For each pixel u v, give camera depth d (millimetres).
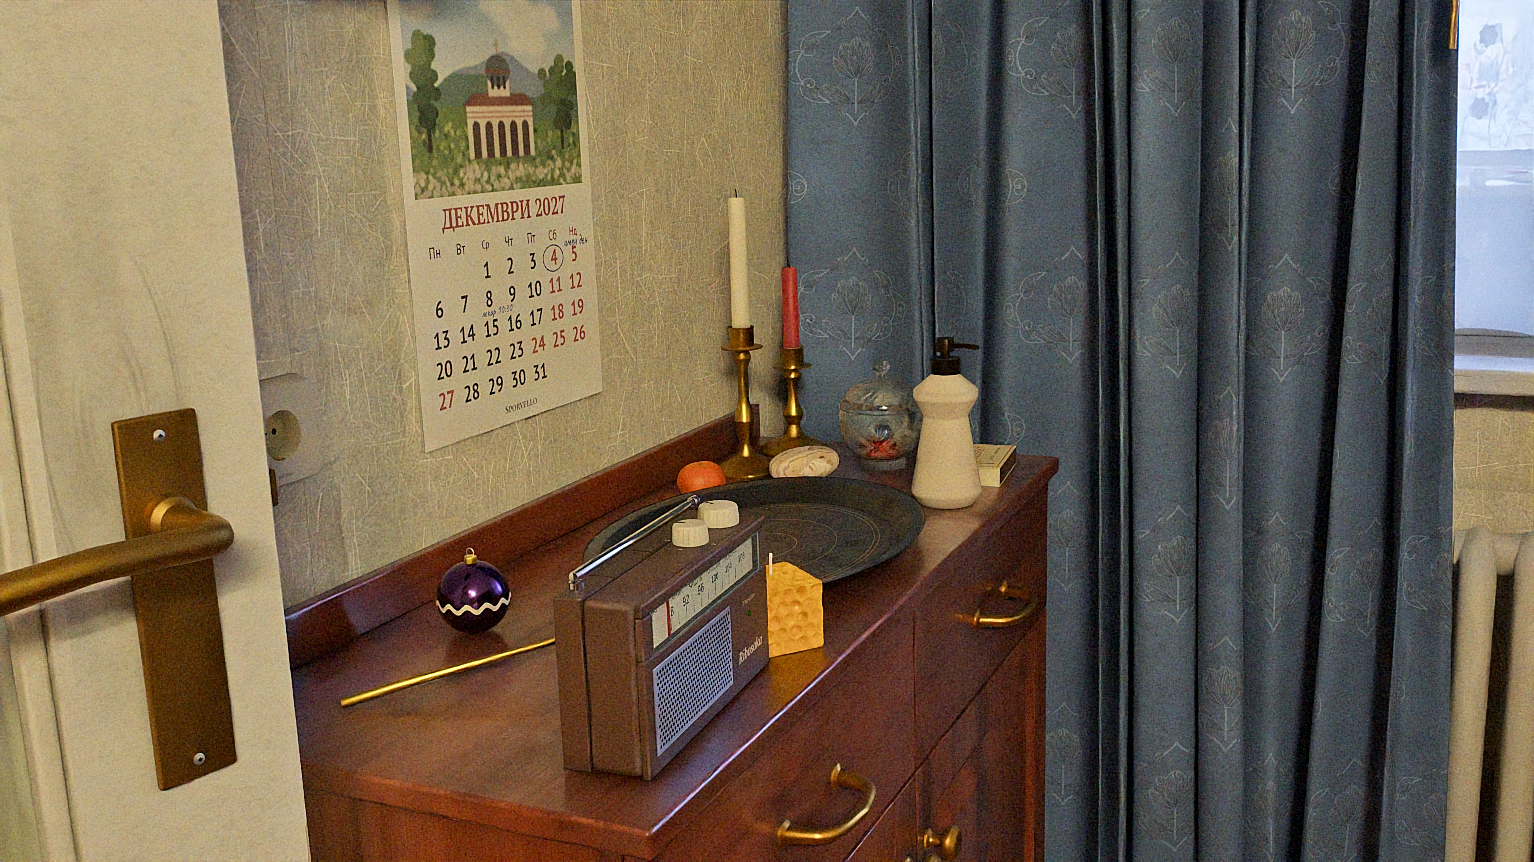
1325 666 1669
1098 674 1793
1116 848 1834
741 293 1638
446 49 1272
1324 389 1677
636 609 880
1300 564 1713
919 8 1717
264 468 716
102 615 661
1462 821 1765
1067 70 1730
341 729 1001
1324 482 1707
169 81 657
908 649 1280
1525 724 1711
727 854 964
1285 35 1571
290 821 750
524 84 1382
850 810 1171
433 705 1037
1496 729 1896
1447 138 1565
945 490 1490
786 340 1746
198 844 711
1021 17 1687
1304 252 1621
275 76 1096
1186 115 1658
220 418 695
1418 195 1612
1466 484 1850
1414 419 1660
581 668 903
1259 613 1719
